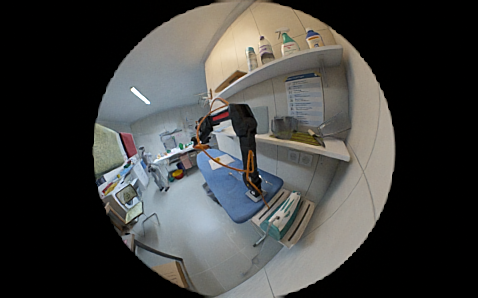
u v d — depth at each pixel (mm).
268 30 210
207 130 482
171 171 2351
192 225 888
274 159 678
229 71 661
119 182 546
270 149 676
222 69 721
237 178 607
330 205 199
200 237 726
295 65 238
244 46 401
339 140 250
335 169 314
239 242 691
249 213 344
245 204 400
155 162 1501
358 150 111
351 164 144
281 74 356
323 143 240
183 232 744
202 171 754
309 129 385
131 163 1276
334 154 181
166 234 620
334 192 221
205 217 1052
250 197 427
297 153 492
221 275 278
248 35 311
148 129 2383
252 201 412
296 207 271
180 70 940
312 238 161
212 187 546
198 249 554
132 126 1764
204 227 885
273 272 142
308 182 483
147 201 1134
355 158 124
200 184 1841
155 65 483
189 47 509
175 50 445
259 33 259
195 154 2293
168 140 3168
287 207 224
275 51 297
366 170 63
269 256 474
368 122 62
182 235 694
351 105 149
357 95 88
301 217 270
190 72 1145
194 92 2315
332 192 247
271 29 195
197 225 902
